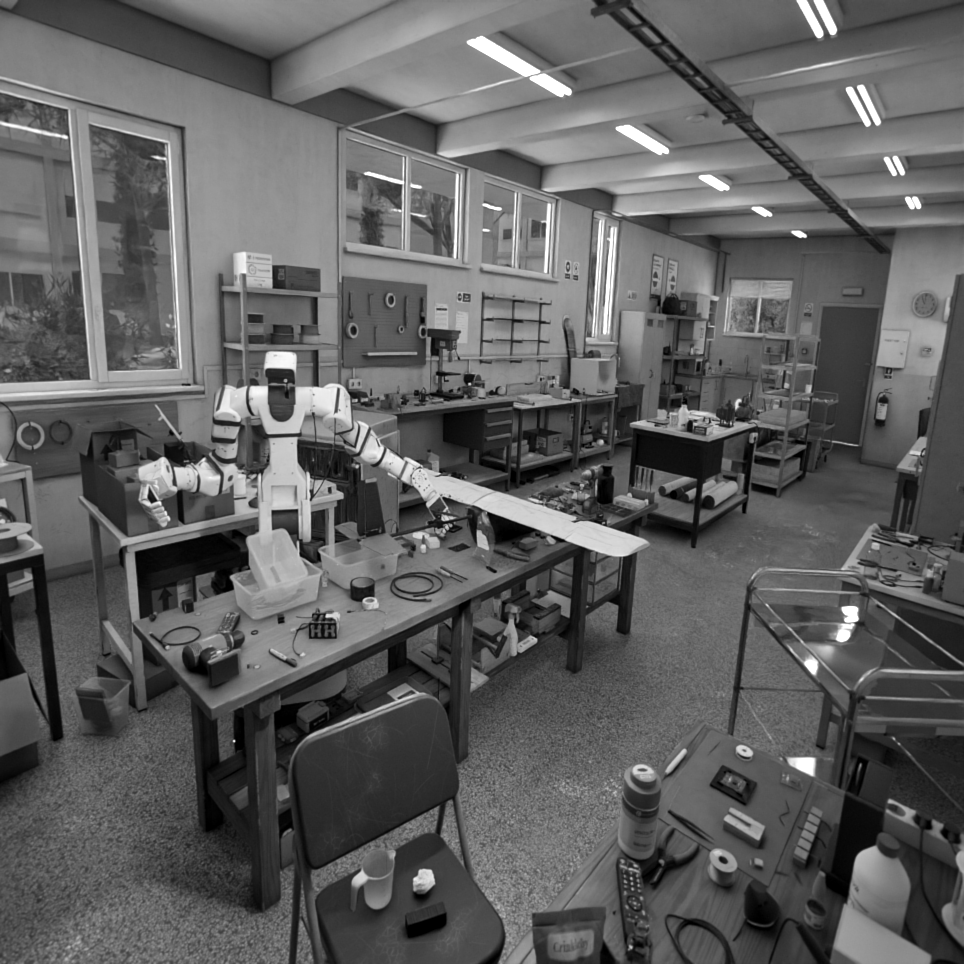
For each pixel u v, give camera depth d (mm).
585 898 1149
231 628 1984
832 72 3740
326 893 1438
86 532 4196
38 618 2516
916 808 2534
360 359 5792
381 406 5328
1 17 3451
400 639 2278
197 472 2425
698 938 1083
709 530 5940
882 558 2935
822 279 11239
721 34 3822
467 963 1300
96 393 4065
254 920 1914
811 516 6599
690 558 5188
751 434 6216
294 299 5178
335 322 5535
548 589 3804
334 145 5247
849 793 1156
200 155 4405
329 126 5181
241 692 1698
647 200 8557
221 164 4531
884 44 3545
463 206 6678
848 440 11253
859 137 5216
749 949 1068
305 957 1814
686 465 5445
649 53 4164
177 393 4537
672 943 1072
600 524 2667
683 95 4386
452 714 2635
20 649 3274
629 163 6706
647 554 5223
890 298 9058
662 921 1112
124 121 4045
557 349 8400
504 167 6977
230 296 4741
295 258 5126
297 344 4910
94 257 4030
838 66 3715
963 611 2417
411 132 5860
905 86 4404
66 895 1952
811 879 1214
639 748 2815
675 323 9910
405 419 6390
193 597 3132
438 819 1668
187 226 4459
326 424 2528
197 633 1983
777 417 7282
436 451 6830
